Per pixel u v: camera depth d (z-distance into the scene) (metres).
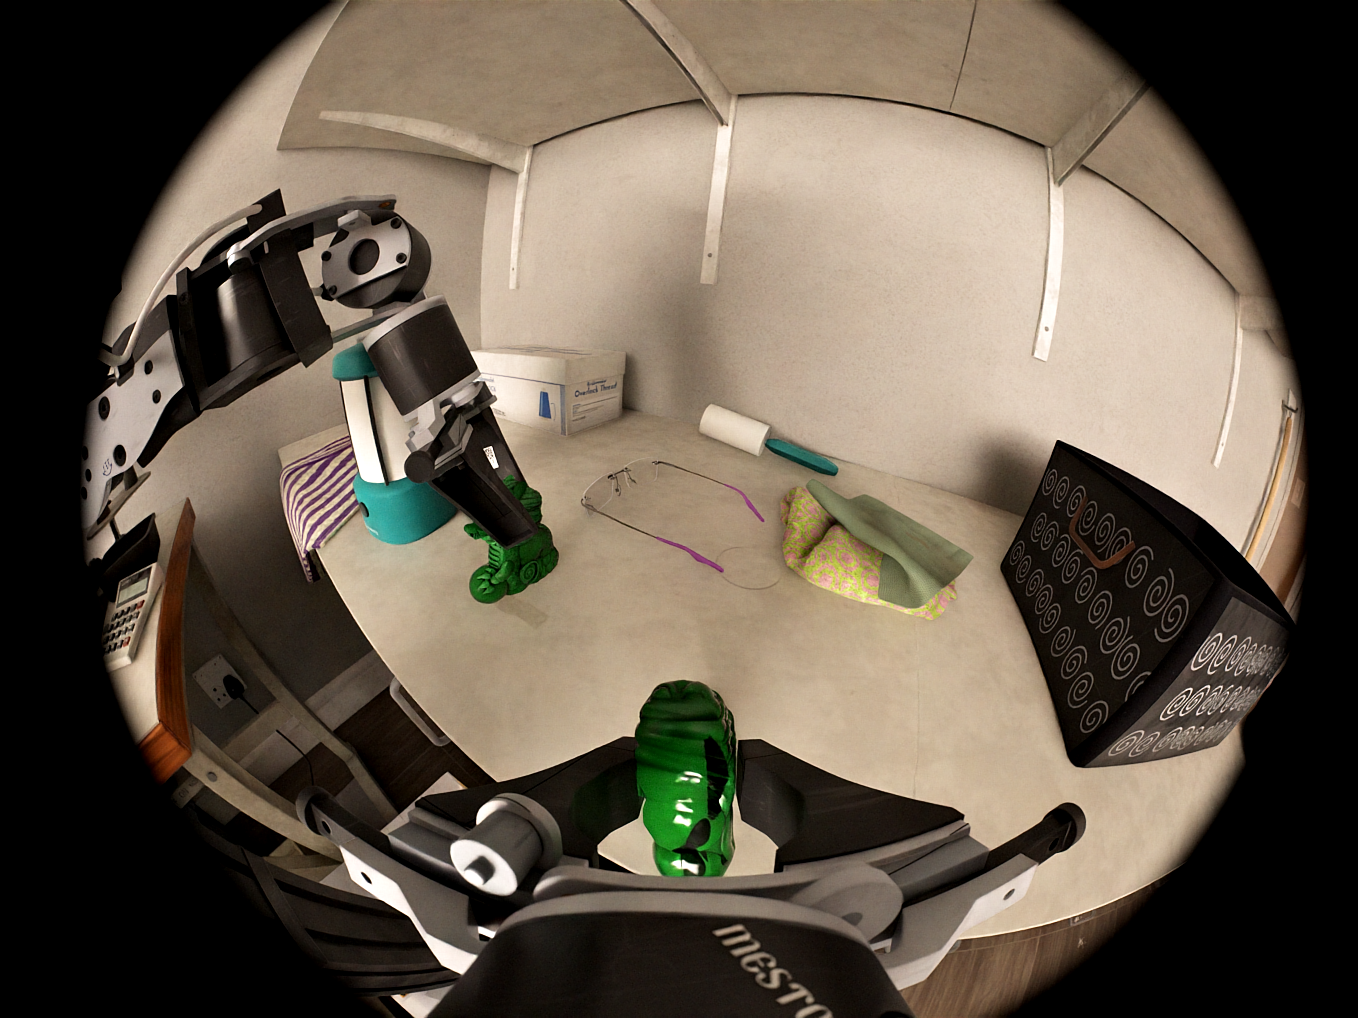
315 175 0.238
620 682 0.192
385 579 0.223
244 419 0.316
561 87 0.326
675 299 0.591
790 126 0.376
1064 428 0.380
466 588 0.237
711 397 0.640
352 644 0.634
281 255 0.063
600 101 0.389
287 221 0.052
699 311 0.583
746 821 0.087
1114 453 0.337
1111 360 0.293
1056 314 0.325
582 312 0.679
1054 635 0.189
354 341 0.516
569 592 0.254
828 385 0.544
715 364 0.612
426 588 0.227
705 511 0.383
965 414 0.460
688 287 0.573
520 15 0.126
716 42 0.228
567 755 0.145
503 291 0.746
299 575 0.488
